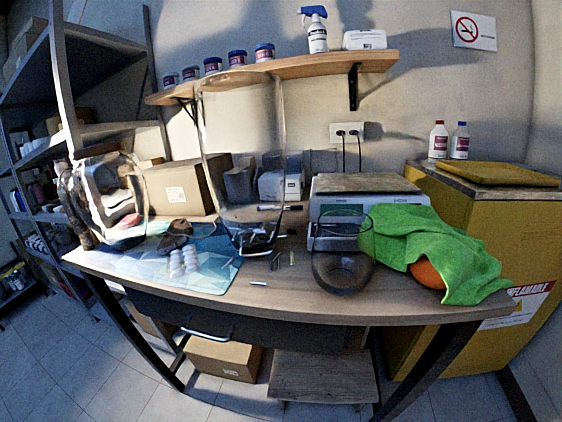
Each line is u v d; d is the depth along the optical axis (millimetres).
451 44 456
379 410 451
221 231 469
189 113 747
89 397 623
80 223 408
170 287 297
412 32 481
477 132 545
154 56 712
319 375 603
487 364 489
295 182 577
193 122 797
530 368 362
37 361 719
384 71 550
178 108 792
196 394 726
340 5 503
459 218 365
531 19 292
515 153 517
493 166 463
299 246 377
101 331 1034
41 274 1259
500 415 368
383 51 427
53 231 1224
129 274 331
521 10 295
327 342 282
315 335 280
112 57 660
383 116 629
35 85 573
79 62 585
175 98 658
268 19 575
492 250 338
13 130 994
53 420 457
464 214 347
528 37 328
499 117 494
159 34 665
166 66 722
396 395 371
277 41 605
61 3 296
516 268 332
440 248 198
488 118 511
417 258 214
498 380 493
